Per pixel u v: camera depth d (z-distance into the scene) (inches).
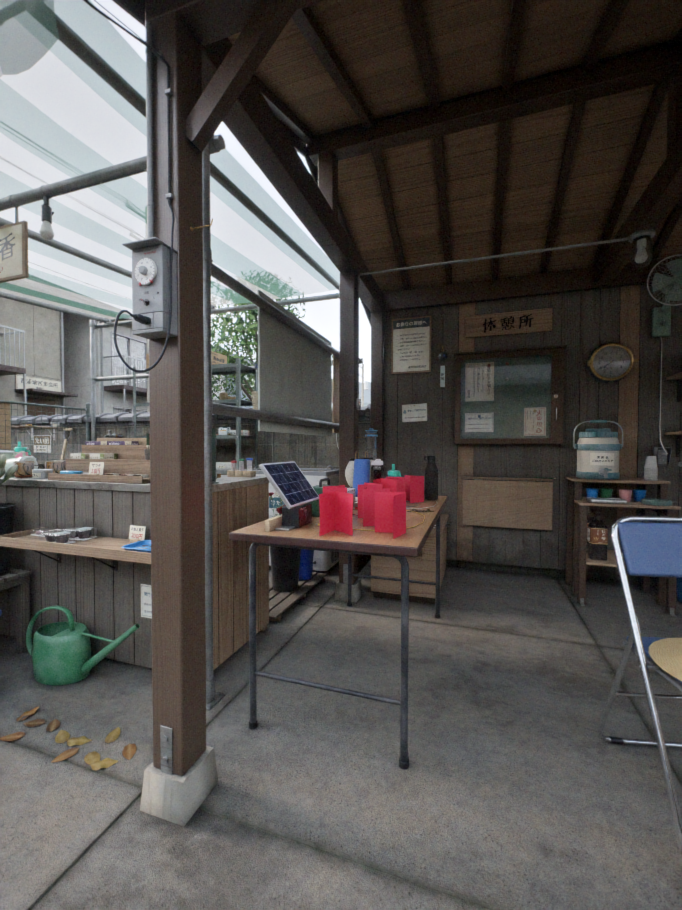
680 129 66.42
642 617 93.26
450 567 131.68
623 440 111.66
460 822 42.29
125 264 115.33
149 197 41.69
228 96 41.26
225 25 42.37
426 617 93.07
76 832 41.12
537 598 104.85
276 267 118.70
